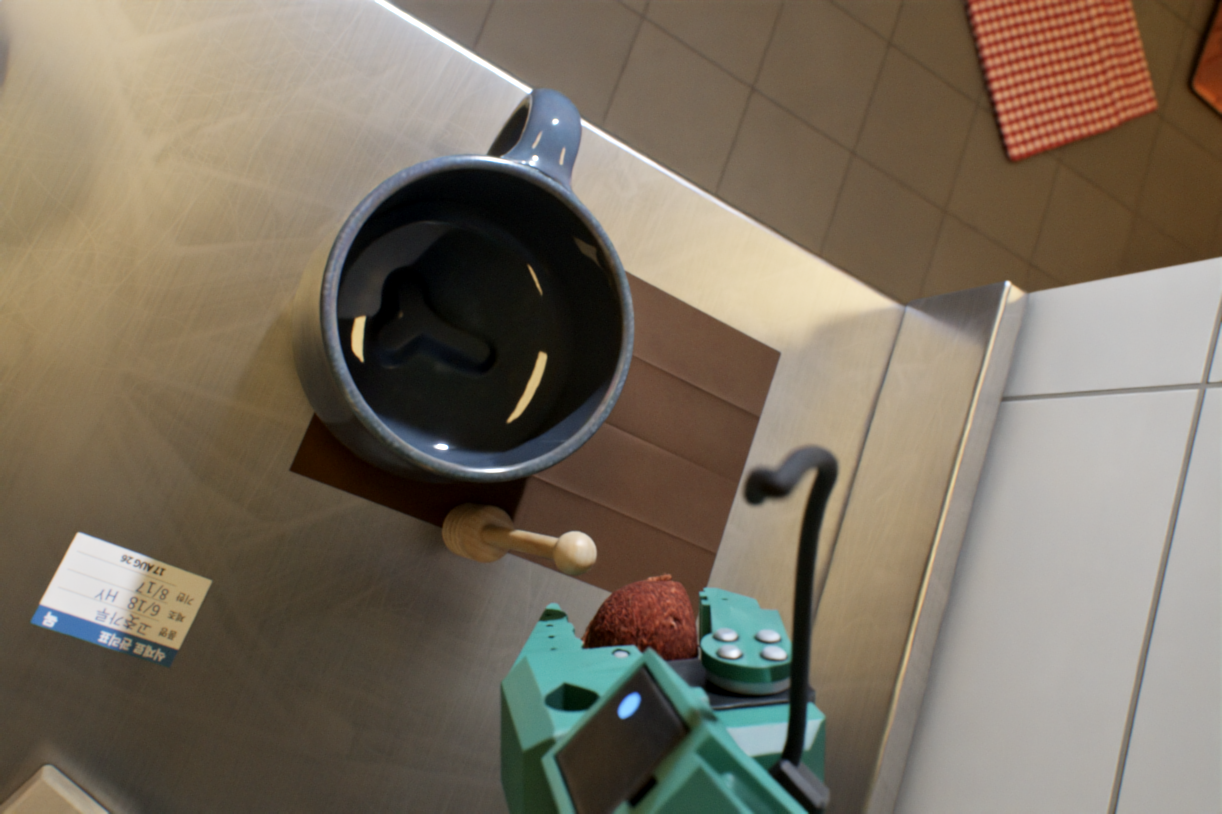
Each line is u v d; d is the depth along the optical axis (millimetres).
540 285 376
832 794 391
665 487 415
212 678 338
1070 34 1772
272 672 346
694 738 166
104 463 329
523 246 371
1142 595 333
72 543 323
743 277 438
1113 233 1804
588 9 1388
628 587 294
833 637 425
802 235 1519
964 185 1662
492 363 372
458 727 372
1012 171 1710
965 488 405
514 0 1342
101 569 326
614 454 406
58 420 324
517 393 373
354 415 301
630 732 181
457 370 370
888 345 470
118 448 331
